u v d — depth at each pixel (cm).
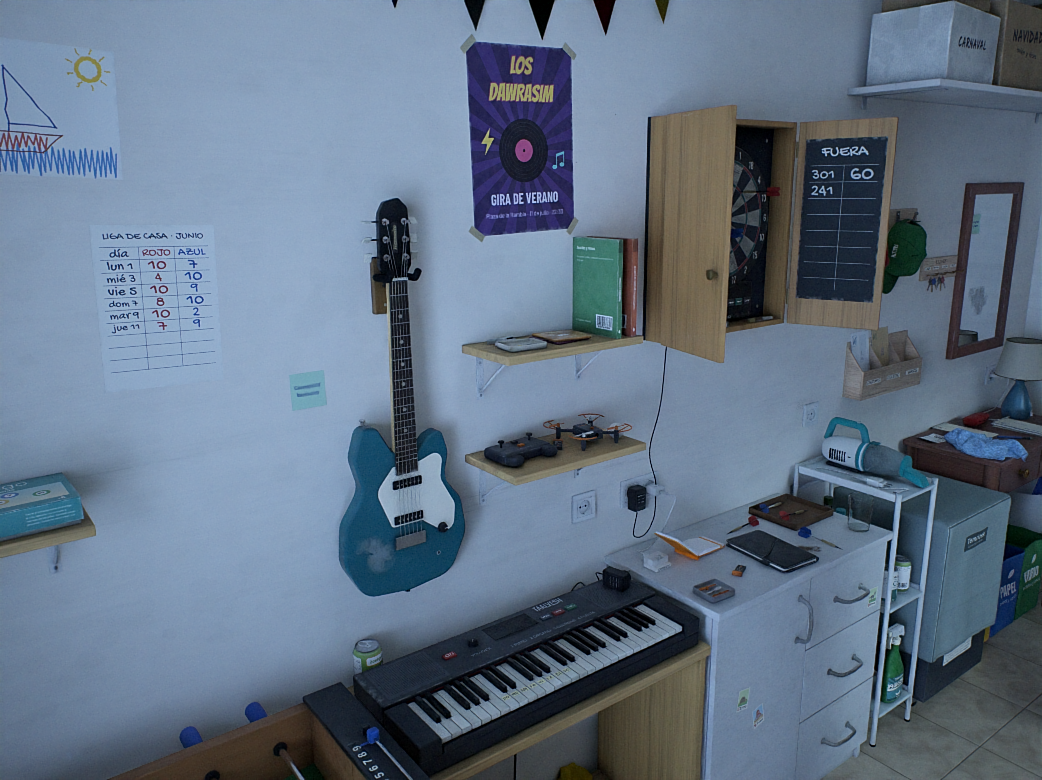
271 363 165.0
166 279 150.0
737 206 233.7
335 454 177.4
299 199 162.1
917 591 273.1
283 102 156.8
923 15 245.3
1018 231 353.7
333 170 165.2
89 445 147.5
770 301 252.6
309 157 161.8
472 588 207.6
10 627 145.4
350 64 163.2
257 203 157.4
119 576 155.0
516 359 178.2
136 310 147.9
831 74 255.9
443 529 187.3
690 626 198.6
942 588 271.4
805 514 259.8
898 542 280.2
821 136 234.6
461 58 177.7
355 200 169.2
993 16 255.8
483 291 192.6
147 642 160.5
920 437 325.2
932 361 329.5
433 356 187.7
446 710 165.8
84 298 142.6
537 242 199.4
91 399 146.3
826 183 236.4
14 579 144.3
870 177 229.7
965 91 256.0
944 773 260.2
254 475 167.3
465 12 176.2
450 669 178.7
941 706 293.4
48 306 139.6
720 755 215.5
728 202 187.4
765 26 233.7
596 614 200.9
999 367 346.8
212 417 159.9
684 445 246.8
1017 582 341.5
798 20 241.7
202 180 150.6
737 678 213.5
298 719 160.0
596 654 186.7
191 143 148.3
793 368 273.1
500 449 192.5
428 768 157.1
